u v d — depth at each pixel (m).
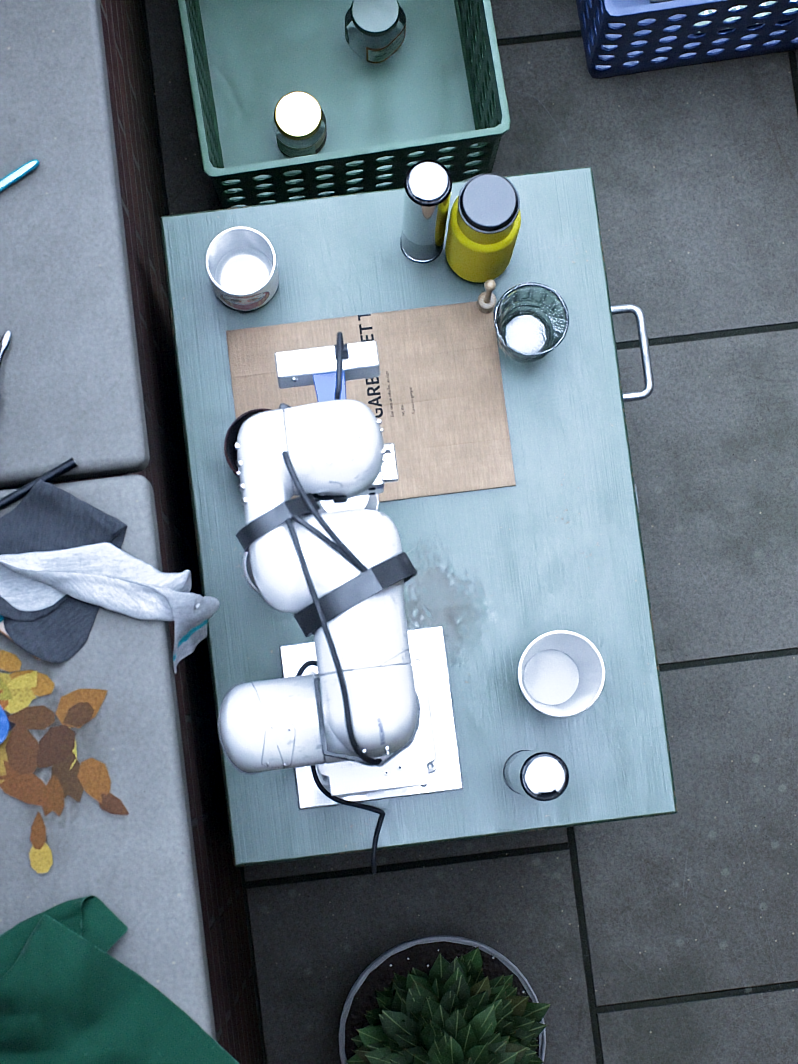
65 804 1.927
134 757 1.931
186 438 2.385
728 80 3.024
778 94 3.023
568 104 3.019
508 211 2.169
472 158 2.833
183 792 1.938
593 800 2.351
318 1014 2.900
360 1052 2.459
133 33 2.799
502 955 2.713
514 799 2.351
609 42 2.854
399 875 2.918
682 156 3.013
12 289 1.970
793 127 3.018
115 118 2.367
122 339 1.967
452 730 2.346
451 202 2.411
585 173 2.416
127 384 1.963
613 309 2.407
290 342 2.391
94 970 1.893
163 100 3.015
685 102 3.020
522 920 2.914
